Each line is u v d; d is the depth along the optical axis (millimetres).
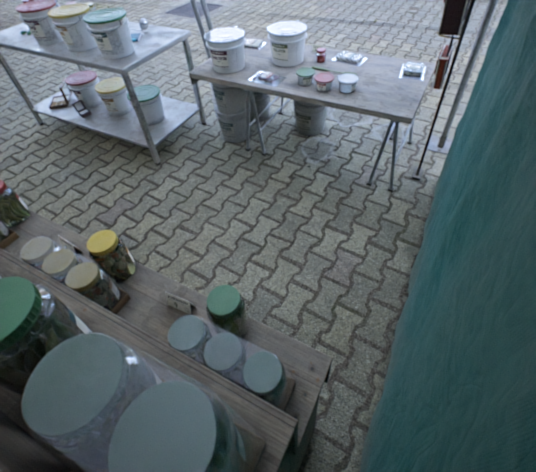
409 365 823
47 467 490
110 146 2939
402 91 2113
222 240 2149
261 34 4607
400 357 1232
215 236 2178
